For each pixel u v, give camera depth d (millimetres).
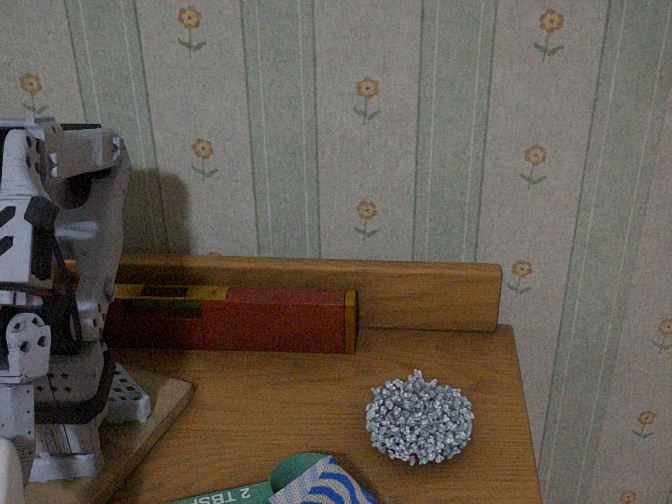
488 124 647
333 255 718
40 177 424
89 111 665
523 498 548
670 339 738
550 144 652
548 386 775
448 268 672
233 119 660
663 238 687
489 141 654
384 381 648
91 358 495
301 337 671
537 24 605
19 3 624
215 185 692
